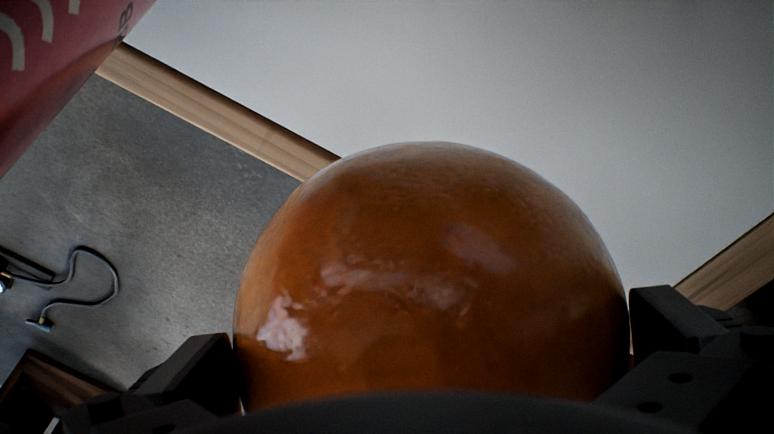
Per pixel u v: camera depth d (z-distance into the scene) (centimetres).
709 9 19.9
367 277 13.8
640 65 21.5
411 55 23.1
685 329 12.8
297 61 24.4
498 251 13.9
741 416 8.9
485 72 22.9
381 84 24.1
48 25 15.3
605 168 24.1
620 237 25.8
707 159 22.9
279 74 24.9
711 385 8.9
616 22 20.8
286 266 14.7
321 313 13.9
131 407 12.1
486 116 23.9
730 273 25.5
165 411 10.3
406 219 14.2
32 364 229.8
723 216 24.2
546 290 13.9
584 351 14.1
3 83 14.3
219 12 23.9
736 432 8.7
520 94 23.1
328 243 14.4
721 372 9.2
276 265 14.9
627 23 20.8
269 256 15.3
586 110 22.9
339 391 13.6
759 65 20.6
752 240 24.5
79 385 231.0
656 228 25.2
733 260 25.1
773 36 20.0
